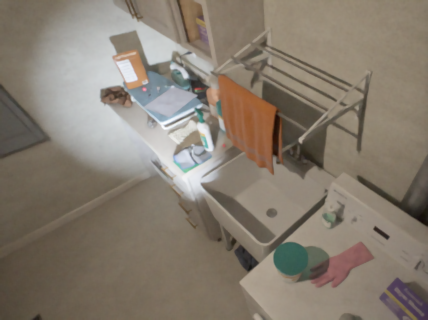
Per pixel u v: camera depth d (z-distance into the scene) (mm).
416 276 1195
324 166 1675
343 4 1037
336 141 1478
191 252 2207
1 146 1706
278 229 1769
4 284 2027
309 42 1245
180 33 1398
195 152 1606
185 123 1835
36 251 2187
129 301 1956
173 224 2370
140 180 2648
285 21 1277
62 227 2326
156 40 2086
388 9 936
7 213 2016
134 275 2075
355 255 1242
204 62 2019
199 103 1808
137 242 2251
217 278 2077
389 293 1043
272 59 1477
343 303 1114
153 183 2658
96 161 2253
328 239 1301
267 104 1076
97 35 1817
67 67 1796
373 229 1252
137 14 1579
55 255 2167
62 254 2173
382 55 1038
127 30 1919
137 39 1991
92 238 2266
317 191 1644
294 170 1703
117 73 2016
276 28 1340
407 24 920
